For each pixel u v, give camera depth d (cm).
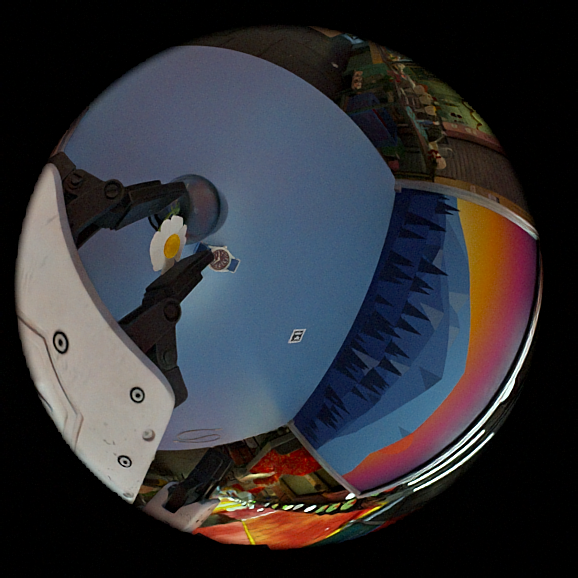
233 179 23.5
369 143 34.6
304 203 32.5
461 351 26.9
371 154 36.8
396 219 52.6
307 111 22.3
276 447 97.4
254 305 35.8
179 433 39.0
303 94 19.3
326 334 57.2
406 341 46.0
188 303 27.7
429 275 41.6
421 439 25.3
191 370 33.0
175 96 9.5
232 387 42.6
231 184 23.7
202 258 8.5
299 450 99.3
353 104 70.4
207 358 34.2
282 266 35.8
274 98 18.0
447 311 34.6
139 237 19.0
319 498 127.4
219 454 11.4
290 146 25.3
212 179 21.8
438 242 38.3
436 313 38.1
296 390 65.2
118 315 20.2
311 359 59.1
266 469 129.7
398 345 48.3
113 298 18.9
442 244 37.0
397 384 44.4
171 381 5.8
